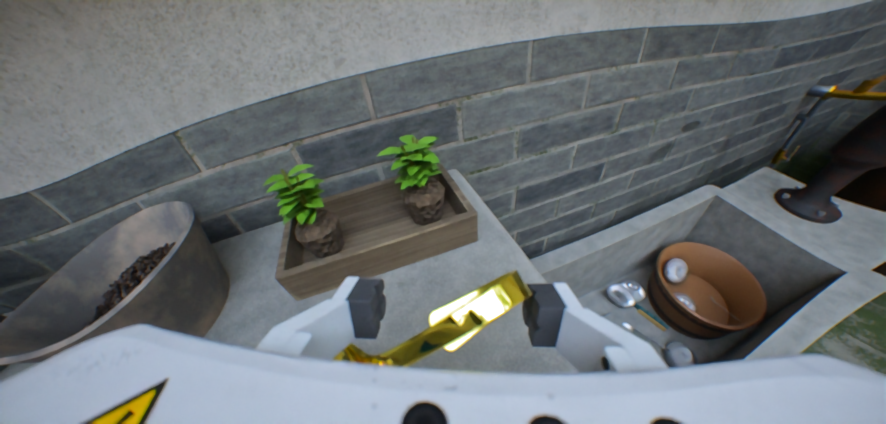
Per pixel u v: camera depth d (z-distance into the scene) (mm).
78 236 293
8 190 231
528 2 308
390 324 233
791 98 681
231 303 274
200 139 289
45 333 169
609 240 658
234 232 383
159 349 50
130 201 300
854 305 400
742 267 651
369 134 358
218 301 262
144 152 272
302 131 327
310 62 281
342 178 388
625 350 59
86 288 222
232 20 231
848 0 473
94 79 208
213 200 342
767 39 472
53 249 288
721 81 516
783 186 698
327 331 80
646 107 489
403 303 248
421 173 265
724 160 763
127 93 229
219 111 279
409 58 312
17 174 226
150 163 282
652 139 560
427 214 295
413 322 232
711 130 622
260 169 339
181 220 281
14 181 228
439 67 330
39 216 258
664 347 632
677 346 618
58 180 247
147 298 178
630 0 338
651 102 485
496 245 287
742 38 448
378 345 220
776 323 467
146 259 271
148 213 274
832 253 487
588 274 723
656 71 439
